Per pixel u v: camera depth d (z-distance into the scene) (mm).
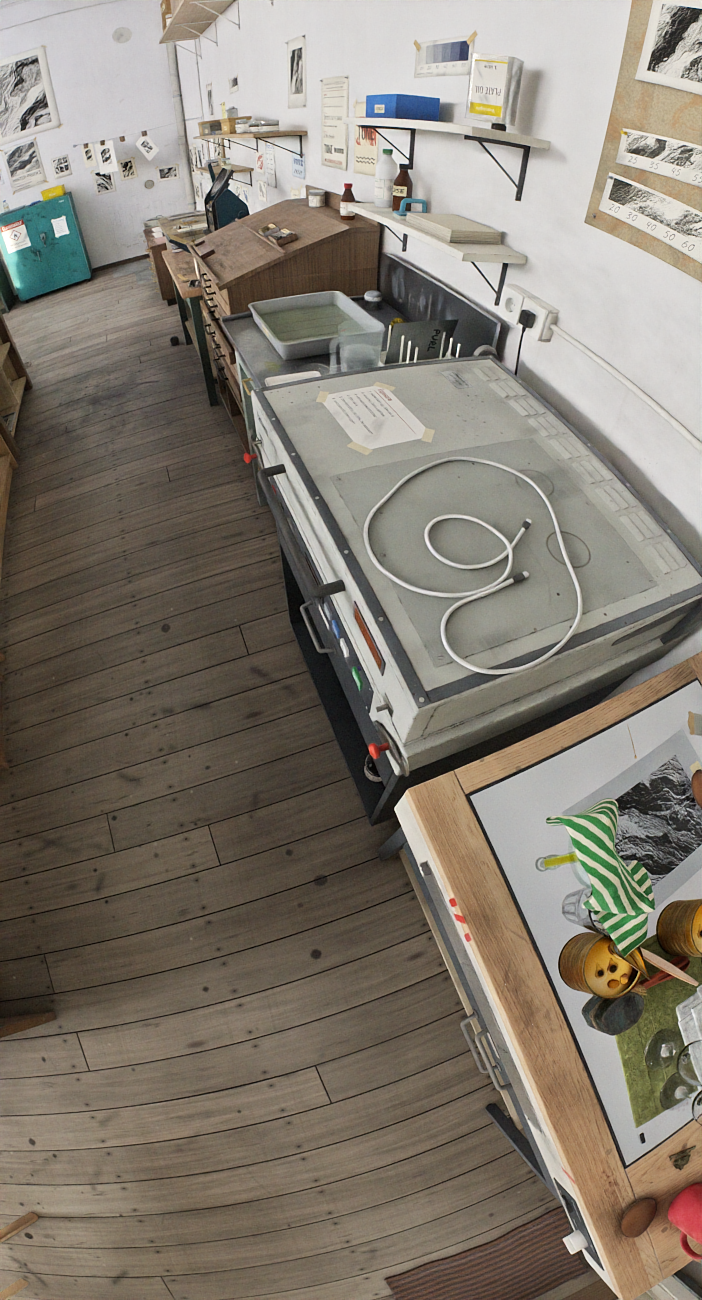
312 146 1423
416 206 1103
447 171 903
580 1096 430
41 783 1540
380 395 907
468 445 826
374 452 811
